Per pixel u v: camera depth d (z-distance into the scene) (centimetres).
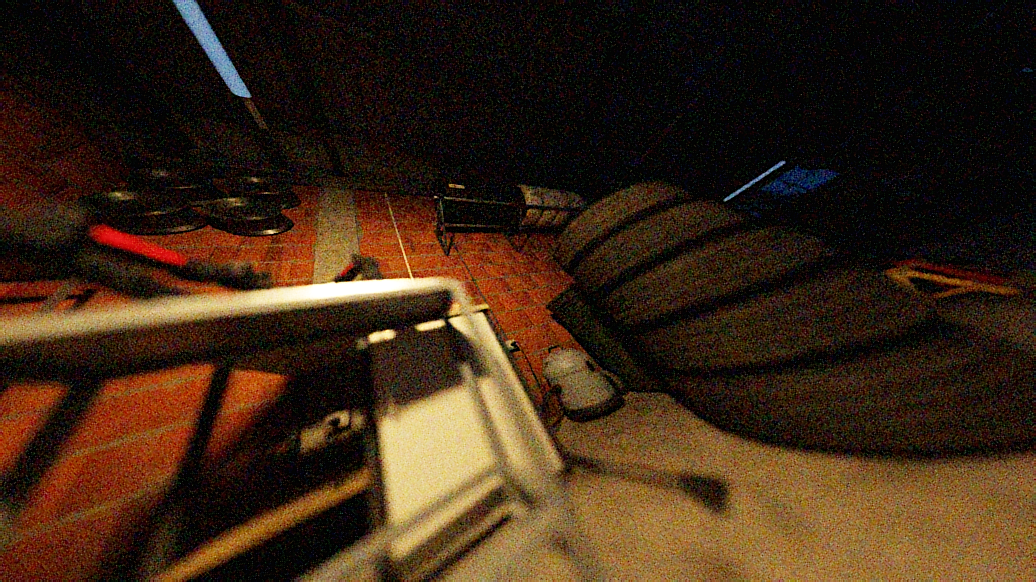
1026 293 73.7
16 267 82.3
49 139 127.6
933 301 41.7
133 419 79.0
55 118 132.3
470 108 282.9
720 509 38.9
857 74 434.3
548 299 198.1
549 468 34.3
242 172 192.7
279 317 47.3
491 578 24.8
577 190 495.8
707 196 674.7
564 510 31.1
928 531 27.0
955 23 186.3
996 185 353.6
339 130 253.8
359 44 207.1
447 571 46.9
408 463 55.2
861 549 27.6
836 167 471.3
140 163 166.2
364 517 76.5
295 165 262.2
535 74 278.0
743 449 50.8
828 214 492.4
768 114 521.7
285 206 184.4
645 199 70.0
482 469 52.6
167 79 183.5
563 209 255.9
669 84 359.3
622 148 439.3
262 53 190.1
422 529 48.0
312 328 57.3
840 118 256.0
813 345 42.1
